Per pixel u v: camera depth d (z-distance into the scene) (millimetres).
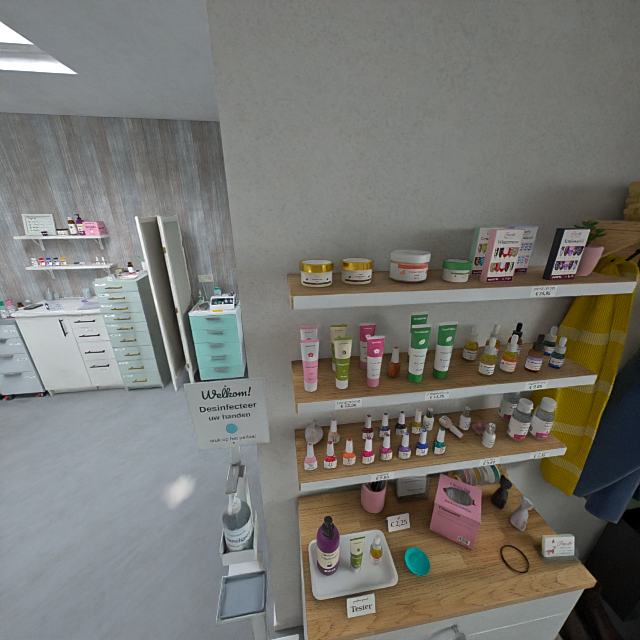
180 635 1264
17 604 1362
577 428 911
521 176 703
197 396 693
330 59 560
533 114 655
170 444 2280
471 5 563
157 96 2012
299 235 675
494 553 823
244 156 599
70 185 2606
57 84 1817
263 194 631
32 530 1673
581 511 1321
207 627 1288
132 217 2775
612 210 775
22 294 2878
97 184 2635
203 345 2872
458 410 964
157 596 1390
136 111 2328
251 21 522
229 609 752
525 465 1130
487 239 661
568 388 892
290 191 637
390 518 878
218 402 708
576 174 723
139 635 1264
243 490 776
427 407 937
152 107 2235
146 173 2661
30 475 2016
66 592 1404
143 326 2691
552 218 757
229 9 512
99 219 2739
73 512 1772
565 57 622
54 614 1328
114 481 1973
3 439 2328
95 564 1514
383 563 798
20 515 1754
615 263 759
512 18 581
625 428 928
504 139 665
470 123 641
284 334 763
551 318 880
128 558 1540
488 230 653
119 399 2813
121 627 1288
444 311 812
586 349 833
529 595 734
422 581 761
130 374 2848
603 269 777
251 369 787
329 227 678
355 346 810
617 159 724
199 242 2950
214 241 2968
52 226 2668
